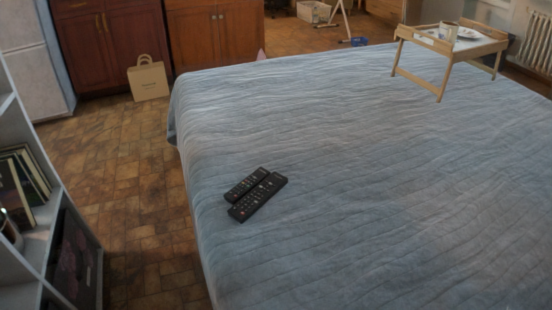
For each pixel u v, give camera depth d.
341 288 0.524
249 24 2.435
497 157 0.860
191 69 2.399
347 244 0.617
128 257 1.036
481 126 1.024
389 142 0.941
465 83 1.339
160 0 2.060
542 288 0.478
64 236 0.762
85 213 1.195
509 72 2.824
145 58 2.137
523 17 2.692
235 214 0.658
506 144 0.924
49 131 1.729
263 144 0.920
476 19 3.375
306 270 0.560
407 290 0.508
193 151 0.876
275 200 0.726
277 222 0.667
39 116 1.715
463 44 1.199
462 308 0.470
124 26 1.956
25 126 0.688
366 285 0.523
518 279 0.507
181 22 2.188
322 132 0.982
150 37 2.081
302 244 0.615
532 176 0.774
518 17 2.746
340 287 0.526
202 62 2.419
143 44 2.081
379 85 1.288
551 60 2.391
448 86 1.304
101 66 2.005
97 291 0.843
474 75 1.428
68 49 1.832
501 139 0.947
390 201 0.727
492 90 1.286
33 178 0.705
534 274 0.510
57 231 0.861
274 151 0.892
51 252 0.886
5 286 0.490
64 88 1.813
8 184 0.610
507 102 1.178
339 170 0.827
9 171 0.610
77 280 0.739
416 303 0.487
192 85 1.225
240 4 2.315
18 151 0.673
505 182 0.754
